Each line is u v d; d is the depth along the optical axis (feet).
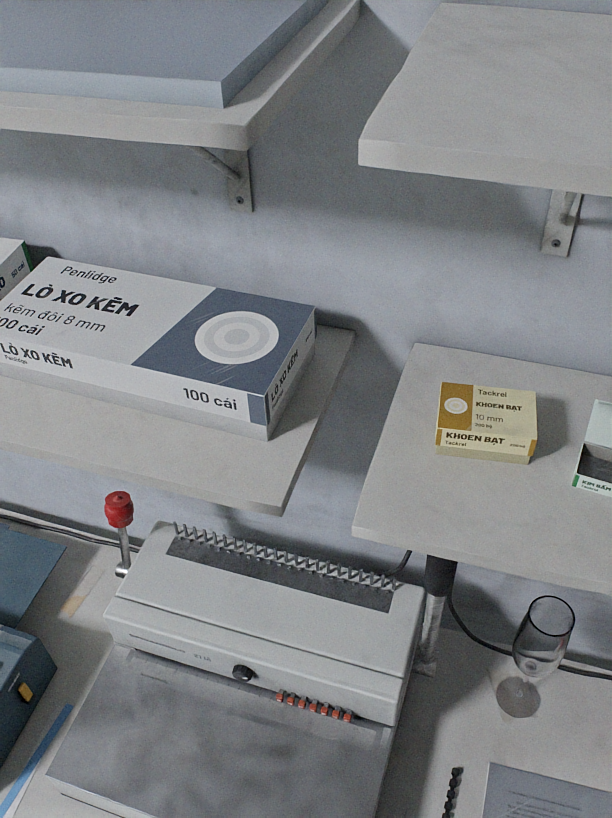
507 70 1.434
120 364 2.209
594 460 2.104
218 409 2.190
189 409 2.250
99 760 2.824
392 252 2.325
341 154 2.148
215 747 2.848
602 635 3.374
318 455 3.127
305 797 2.702
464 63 1.467
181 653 3.012
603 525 1.959
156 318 2.356
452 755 3.024
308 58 1.527
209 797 2.714
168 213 2.497
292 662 2.831
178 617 2.988
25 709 3.129
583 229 2.068
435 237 2.239
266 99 1.367
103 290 2.480
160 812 2.681
